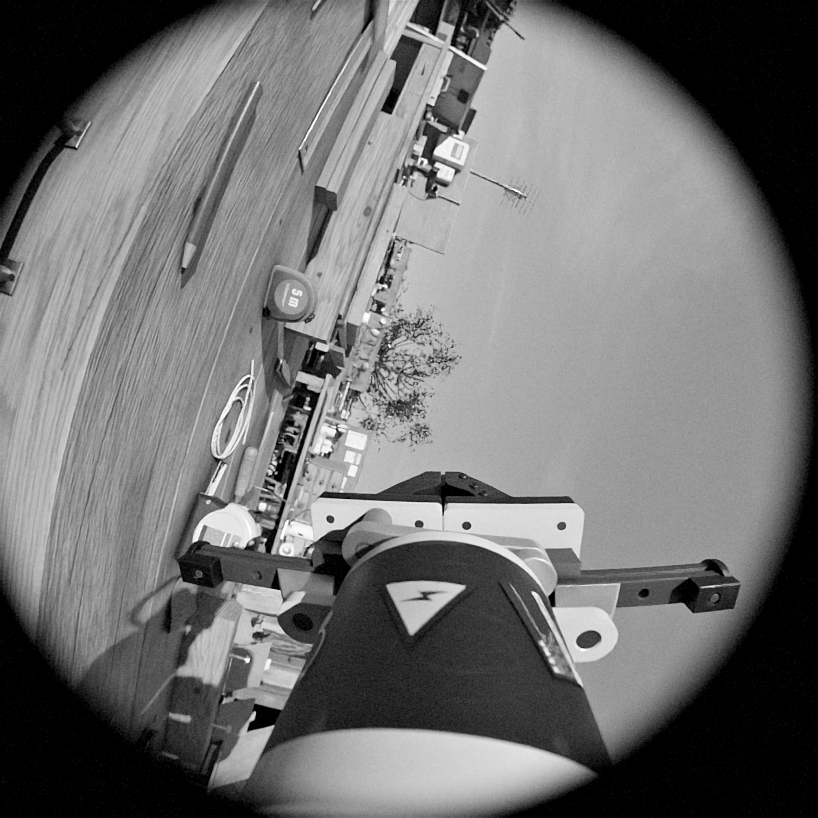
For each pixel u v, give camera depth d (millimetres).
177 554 354
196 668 467
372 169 584
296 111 291
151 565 302
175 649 437
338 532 103
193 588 425
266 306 416
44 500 151
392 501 102
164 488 295
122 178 158
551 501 96
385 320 6514
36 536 150
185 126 163
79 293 155
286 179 344
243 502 576
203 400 332
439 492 150
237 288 326
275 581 98
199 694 467
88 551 194
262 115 236
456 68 2177
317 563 96
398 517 99
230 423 443
